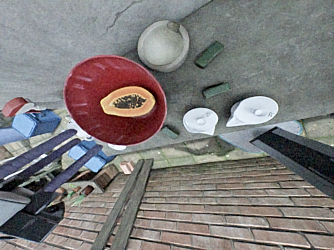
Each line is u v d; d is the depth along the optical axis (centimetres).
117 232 84.3
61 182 13.9
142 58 25.2
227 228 68.2
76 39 22.3
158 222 85.7
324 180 43.5
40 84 33.8
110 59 20.9
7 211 10.1
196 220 78.3
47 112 169.9
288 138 67.3
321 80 24.1
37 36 19.1
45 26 17.9
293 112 27.6
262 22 23.1
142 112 32.0
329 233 53.7
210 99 31.4
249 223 66.8
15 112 27.0
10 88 30.8
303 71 24.3
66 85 25.0
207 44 26.8
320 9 20.5
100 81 29.5
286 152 62.1
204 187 102.7
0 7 13.9
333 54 22.2
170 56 28.6
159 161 157.6
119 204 103.4
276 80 26.1
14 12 14.9
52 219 11.8
